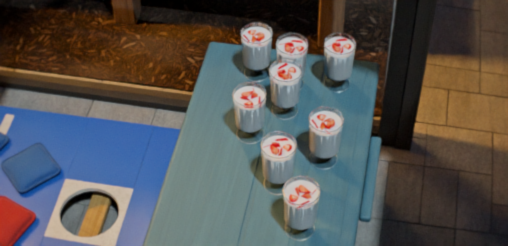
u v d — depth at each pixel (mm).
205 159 1783
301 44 1849
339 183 1730
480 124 2391
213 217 1681
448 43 2619
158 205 1706
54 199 2134
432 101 2455
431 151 2329
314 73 1942
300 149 1793
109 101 2475
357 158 1776
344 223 1666
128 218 2092
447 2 2752
